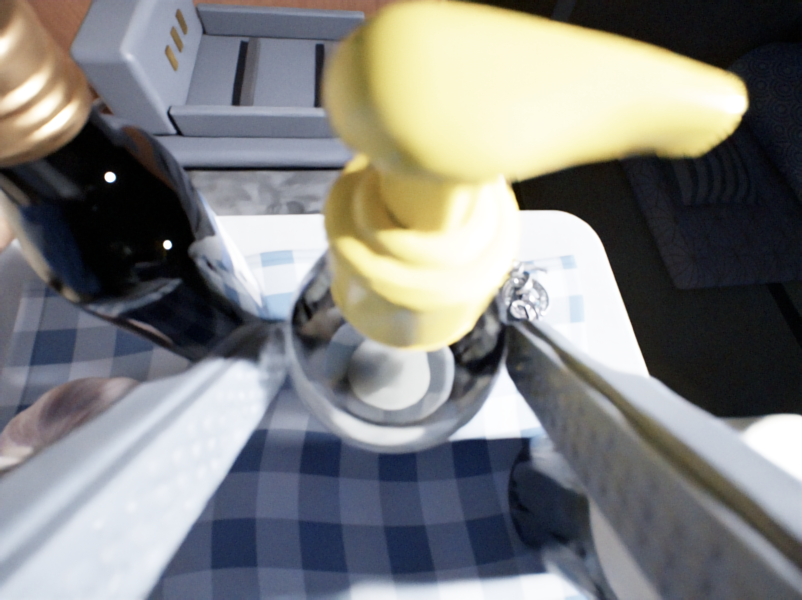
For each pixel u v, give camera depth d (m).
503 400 0.178
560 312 0.201
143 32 0.201
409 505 0.156
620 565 0.085
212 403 0.059
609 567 0.089
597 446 0.054
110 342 0.172
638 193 1.290
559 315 0.200
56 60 0.065
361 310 0.051
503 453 0.168
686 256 1.150
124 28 0.195
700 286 1.147
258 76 0.269
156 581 0.137
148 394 0.056
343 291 0.052
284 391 0.170
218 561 0.142
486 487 0.161
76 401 0.128
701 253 1.149
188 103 0.251
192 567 0.140
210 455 0.058
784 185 1.312
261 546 0.145
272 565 0.142
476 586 0.145
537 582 0.148
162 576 0.138
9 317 0.173
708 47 1.469
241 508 0.149
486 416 0.174
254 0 0.338
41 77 0.062
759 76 1.318
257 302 0.146
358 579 0.143
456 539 0.152
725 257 1.151
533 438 0.172
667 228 1.201
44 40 0.063
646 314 1.123
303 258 0.199
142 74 0.199
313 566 0.143
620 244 1.227
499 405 0.177
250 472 0.155
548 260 0.214
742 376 1.066
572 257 0.216
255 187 0.249
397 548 0.149
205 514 0.148
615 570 0.087
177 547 0.142
